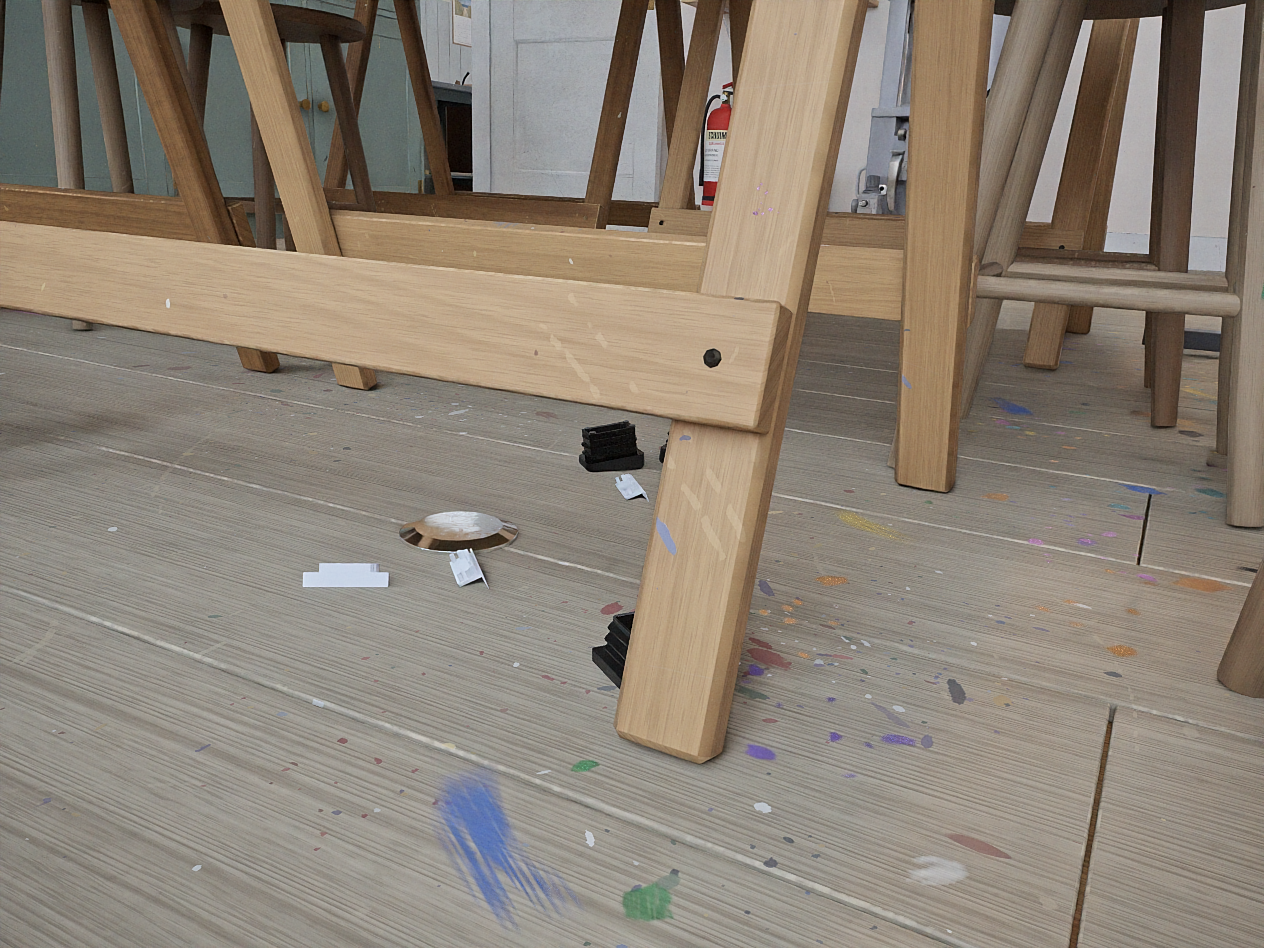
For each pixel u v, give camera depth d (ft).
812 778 1.323
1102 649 1.744
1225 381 3.054
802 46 1.308
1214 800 1.321
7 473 2.430
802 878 1.132
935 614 1.855
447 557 2.023
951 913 1.090
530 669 1.579
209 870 1.106
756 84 1.333
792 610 1.843
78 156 4.321
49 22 4.223
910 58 10.944
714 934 1.042
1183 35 3.285
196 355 3.995
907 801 1.283
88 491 2.326
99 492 2.323
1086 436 3.302
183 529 2.114
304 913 1.048
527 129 14.890
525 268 2.941
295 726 1.392
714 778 1.312
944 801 1.287
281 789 1.251
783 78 1.316
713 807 1.252
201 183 3.319
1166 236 3.377
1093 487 2.721
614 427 2.703
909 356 2.428
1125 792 1.327
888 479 2.710
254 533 2.108
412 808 1.224
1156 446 3.207
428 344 1.472
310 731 1.381
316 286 1.579
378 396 3.427
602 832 1.195
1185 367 4.766
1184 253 3.368
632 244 2.719
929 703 1.531
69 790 1.235
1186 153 3.325
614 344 1.332
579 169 14.623
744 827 1.216
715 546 1.310
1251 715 1.544
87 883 1.080
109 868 1.104
